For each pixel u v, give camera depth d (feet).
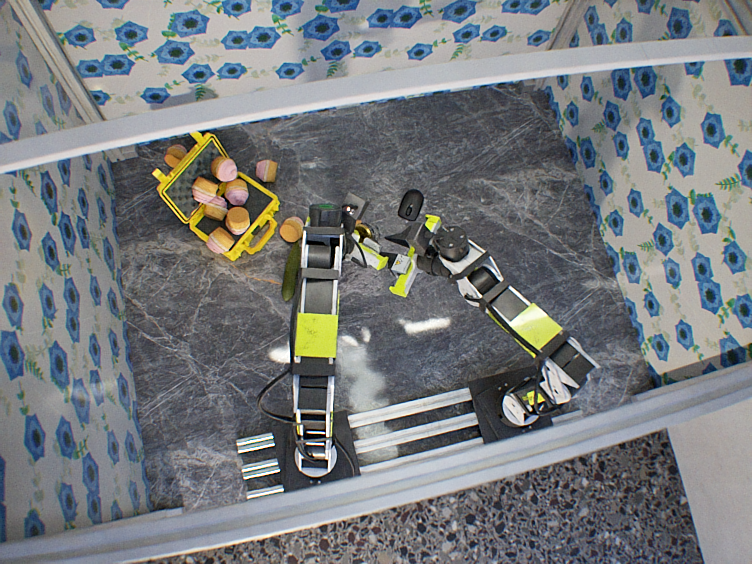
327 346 3.259
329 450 4.024
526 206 5.443
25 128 3.362
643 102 4.317
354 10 4.400
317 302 3.341
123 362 4.536
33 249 3.221
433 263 3.866
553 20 5.013
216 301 4.969
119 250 5.057
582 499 7.069
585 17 4.810
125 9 3.805
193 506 4.430
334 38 4.661
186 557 6.573
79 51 4.048
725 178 3.611
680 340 4.459
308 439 3.824
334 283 3.374
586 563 6.815
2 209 2.894
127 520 3.446
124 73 4.416
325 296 3.355
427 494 2.048
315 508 2.037
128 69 4.387
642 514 7.040
